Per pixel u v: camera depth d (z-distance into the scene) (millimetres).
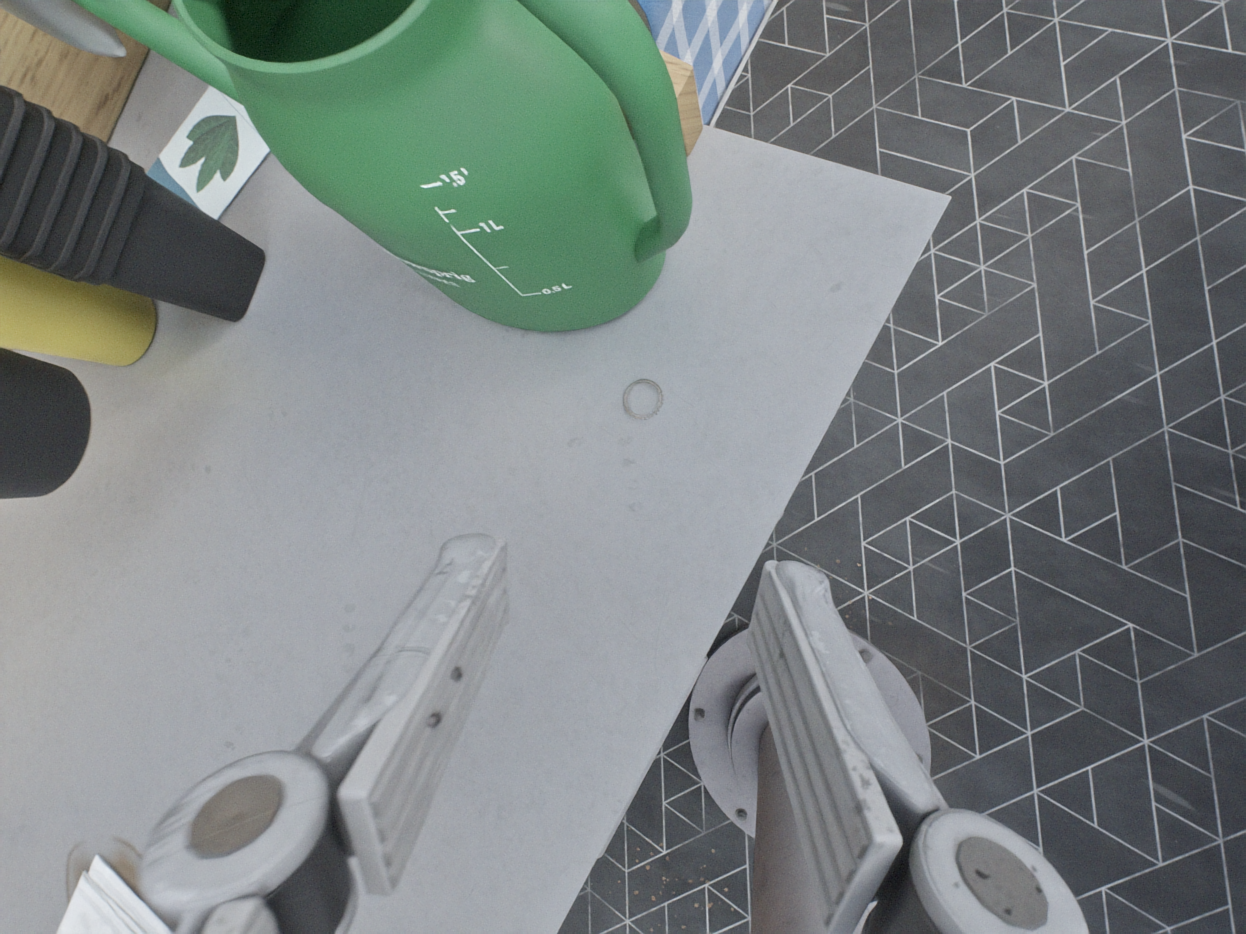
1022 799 965
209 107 360
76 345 324
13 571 376
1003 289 1055
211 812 55
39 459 225
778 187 247
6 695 365
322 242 324
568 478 262
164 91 381
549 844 247
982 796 982
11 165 221
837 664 84
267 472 318
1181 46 1010
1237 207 961
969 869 57
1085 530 978
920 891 57
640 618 245
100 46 332
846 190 238
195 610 323
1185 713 912
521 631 261
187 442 339
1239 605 906
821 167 242
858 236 235
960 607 1022
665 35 363
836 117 1182
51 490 241
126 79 386
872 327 229
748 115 1241
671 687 238
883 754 70
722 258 251
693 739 1093
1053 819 949
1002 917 53
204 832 54
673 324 255
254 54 197
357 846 65
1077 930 53
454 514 279
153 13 229
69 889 330
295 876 55
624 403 256
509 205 168
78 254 249
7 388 214
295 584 304
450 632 84
